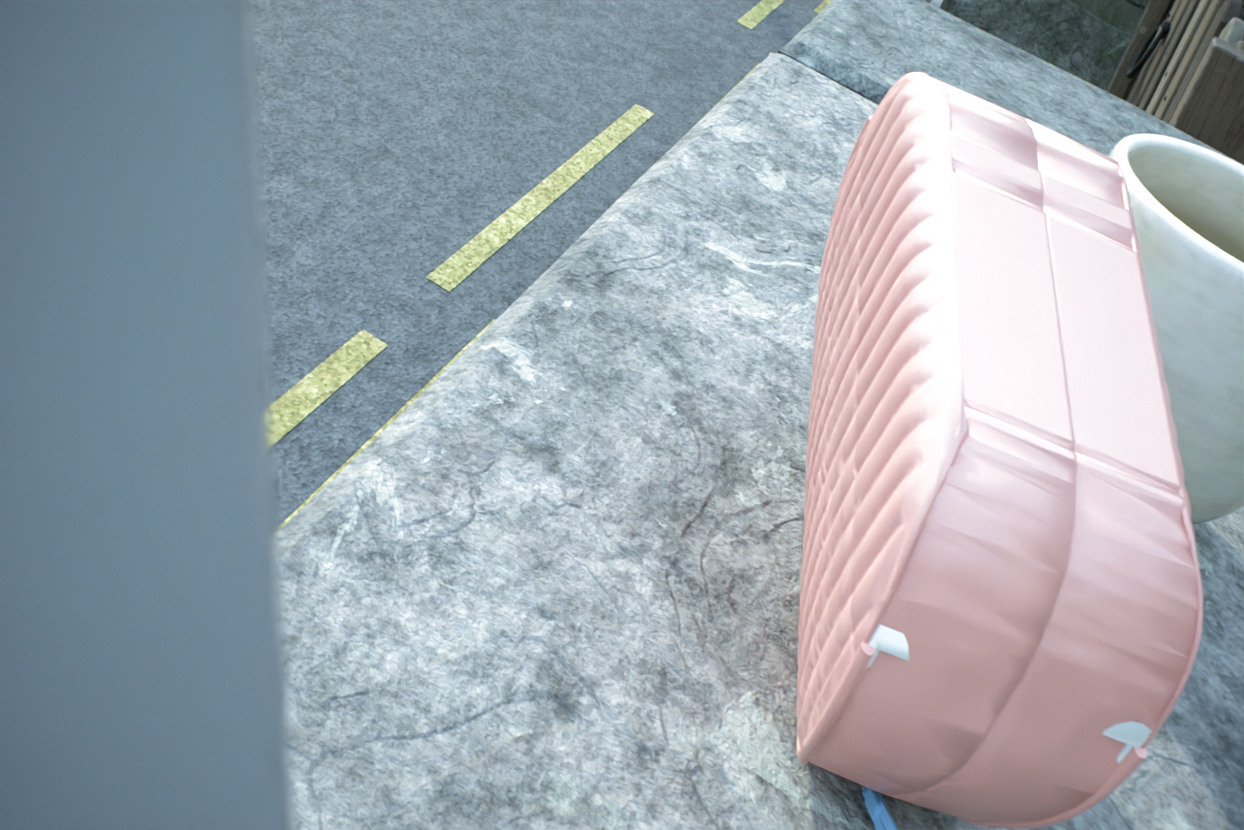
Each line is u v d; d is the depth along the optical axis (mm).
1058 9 2118
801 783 397
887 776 361
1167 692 324
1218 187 580
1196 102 1143
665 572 448
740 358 570
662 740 391
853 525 349
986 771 342
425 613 400
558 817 358
